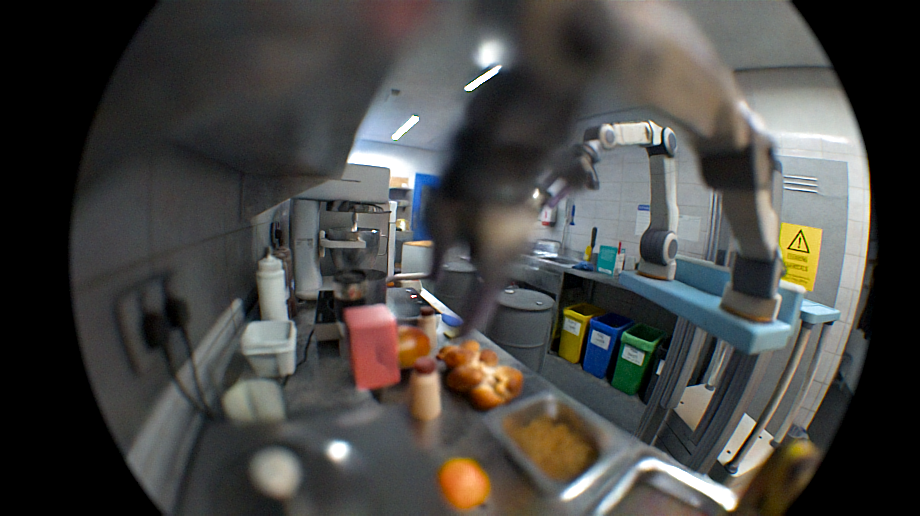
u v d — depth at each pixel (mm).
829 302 454
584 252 2718
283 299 534
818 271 519
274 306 508
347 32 84
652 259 682
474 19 96
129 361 103
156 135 54
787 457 71
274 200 558
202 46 55
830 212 452
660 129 588
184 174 232
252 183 516
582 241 2758
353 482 144
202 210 306
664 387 699
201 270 308
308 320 699
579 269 2161
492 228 137
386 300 807
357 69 120
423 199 155
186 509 55
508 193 134
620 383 1735
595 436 314
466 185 137
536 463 285
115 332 91
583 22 67
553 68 86
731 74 1015
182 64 52
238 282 503
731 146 153
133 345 110
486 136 110
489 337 1703
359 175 877
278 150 303
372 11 72
